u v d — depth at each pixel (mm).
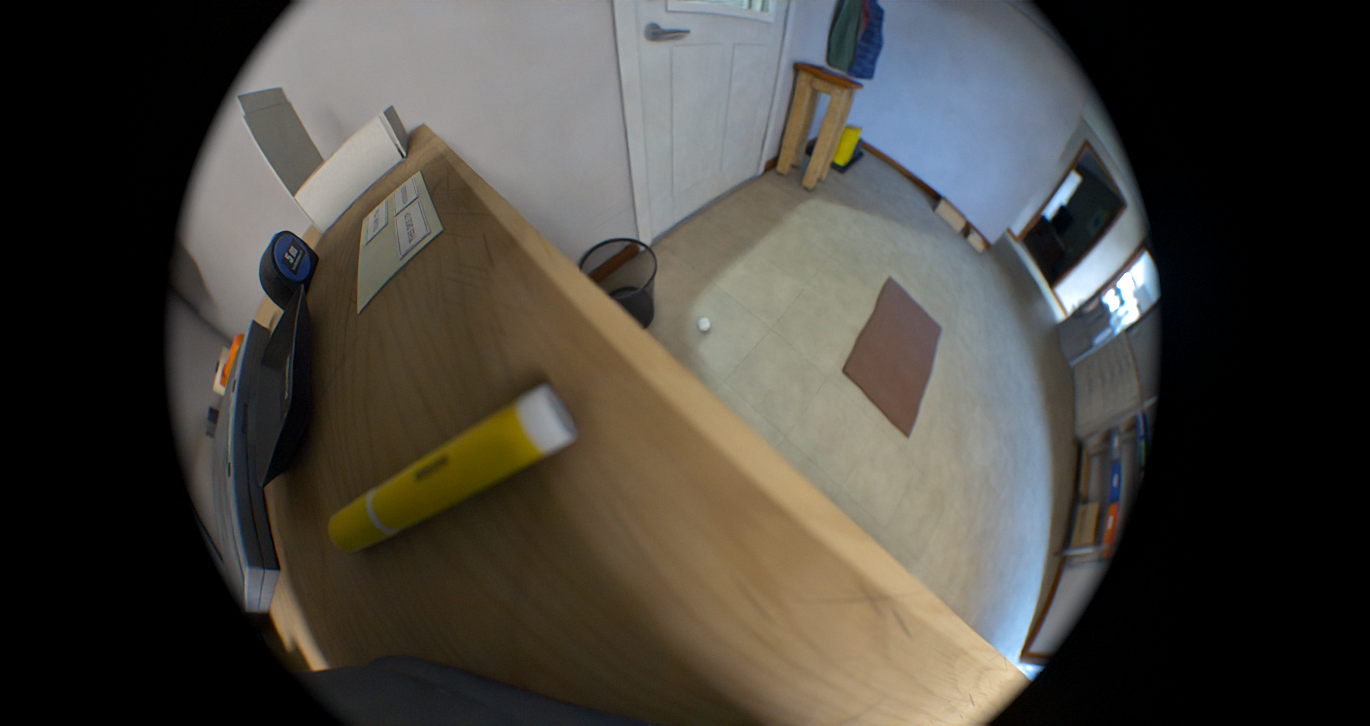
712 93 856
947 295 1184
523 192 680
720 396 989
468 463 57
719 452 73
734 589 55
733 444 74
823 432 910
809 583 54
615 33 465
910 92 1197
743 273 1229
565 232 905
